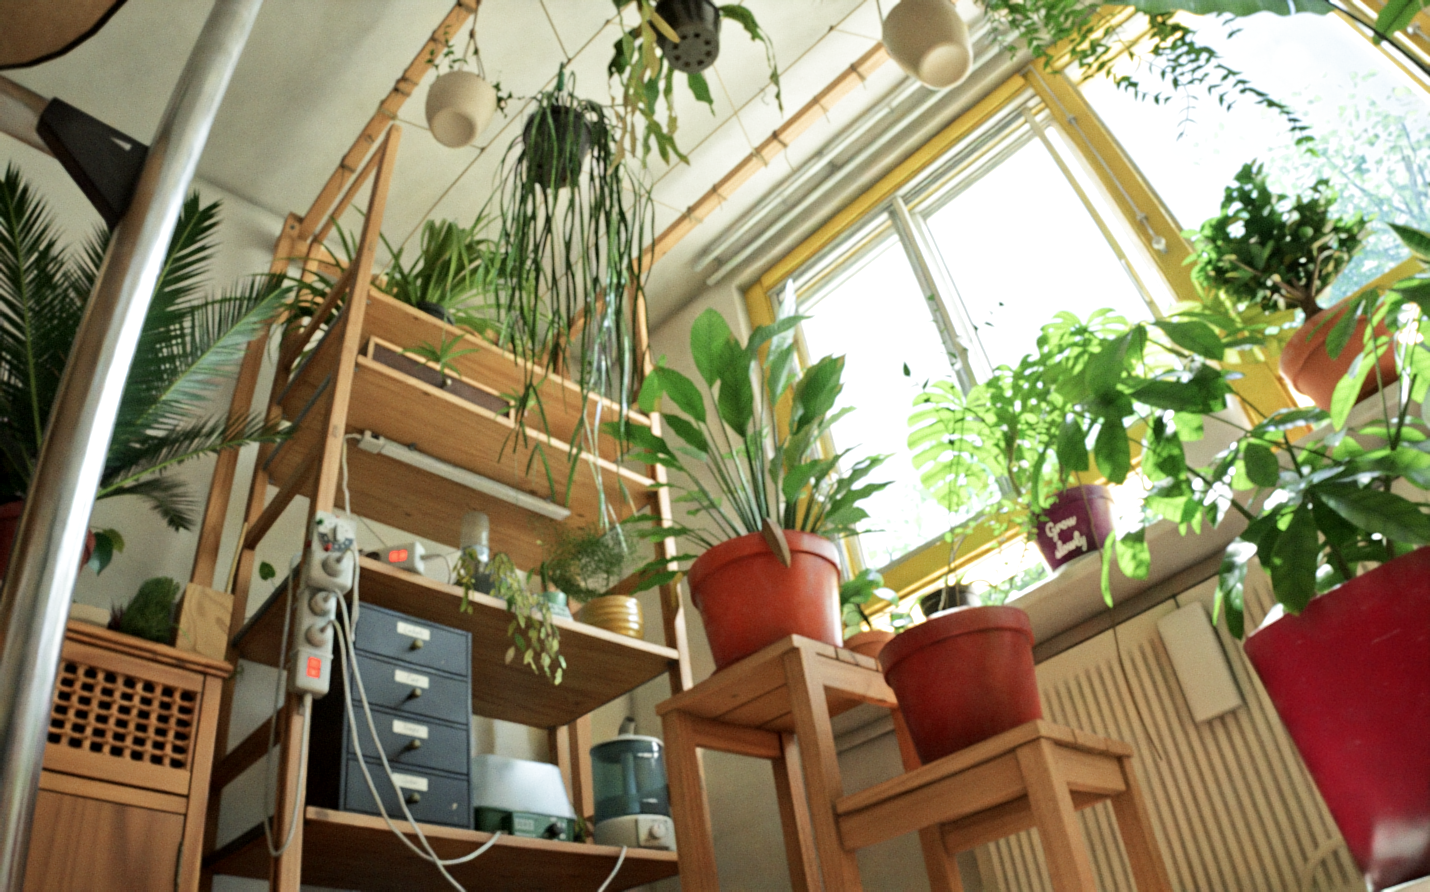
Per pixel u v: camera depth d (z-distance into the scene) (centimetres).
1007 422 190.5
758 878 205.2
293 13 207.1
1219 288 158.8
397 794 130.1
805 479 133.3
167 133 28.2
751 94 249.1
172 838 102.5
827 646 118.5
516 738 227.4
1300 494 69.9
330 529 136.6
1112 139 210.9
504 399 196.5
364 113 235.5
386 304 183.4
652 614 269.4
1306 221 140.8
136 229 25.8
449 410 184.2
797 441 133.2
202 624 121.2
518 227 182.6
